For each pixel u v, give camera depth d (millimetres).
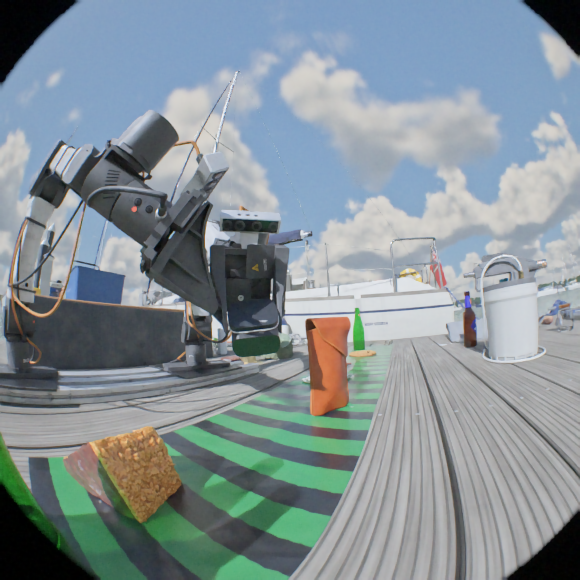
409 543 56
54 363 335
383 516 92
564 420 78
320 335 339
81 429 150
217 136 5738
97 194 136
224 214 290
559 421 84
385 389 418
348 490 134
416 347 925
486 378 325
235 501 119
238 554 59
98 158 147
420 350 828
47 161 162
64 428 128
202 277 224
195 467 161
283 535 83
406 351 859
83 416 185
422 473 133
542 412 124
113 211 155
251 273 317
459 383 349
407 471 144
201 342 569
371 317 1998
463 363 488
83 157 134
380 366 648
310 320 351
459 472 113
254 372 670
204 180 217
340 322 366
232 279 310
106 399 270
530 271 393
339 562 53
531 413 138
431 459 151
